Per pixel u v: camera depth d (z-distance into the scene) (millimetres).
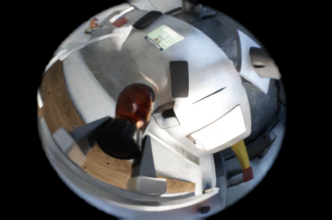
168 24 118
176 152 330
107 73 284
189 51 175
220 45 313
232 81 179
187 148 415
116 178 104
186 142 387
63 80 85
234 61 462
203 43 142
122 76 278
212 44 132
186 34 136
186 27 115
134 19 99
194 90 243
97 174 78
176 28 127
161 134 337
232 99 211
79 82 162
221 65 166
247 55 115
